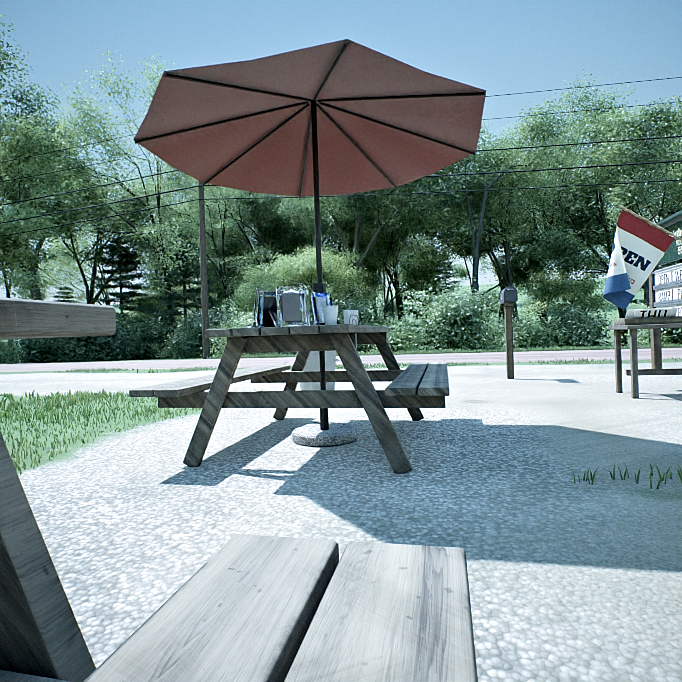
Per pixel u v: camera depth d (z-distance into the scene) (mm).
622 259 5077
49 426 3959
